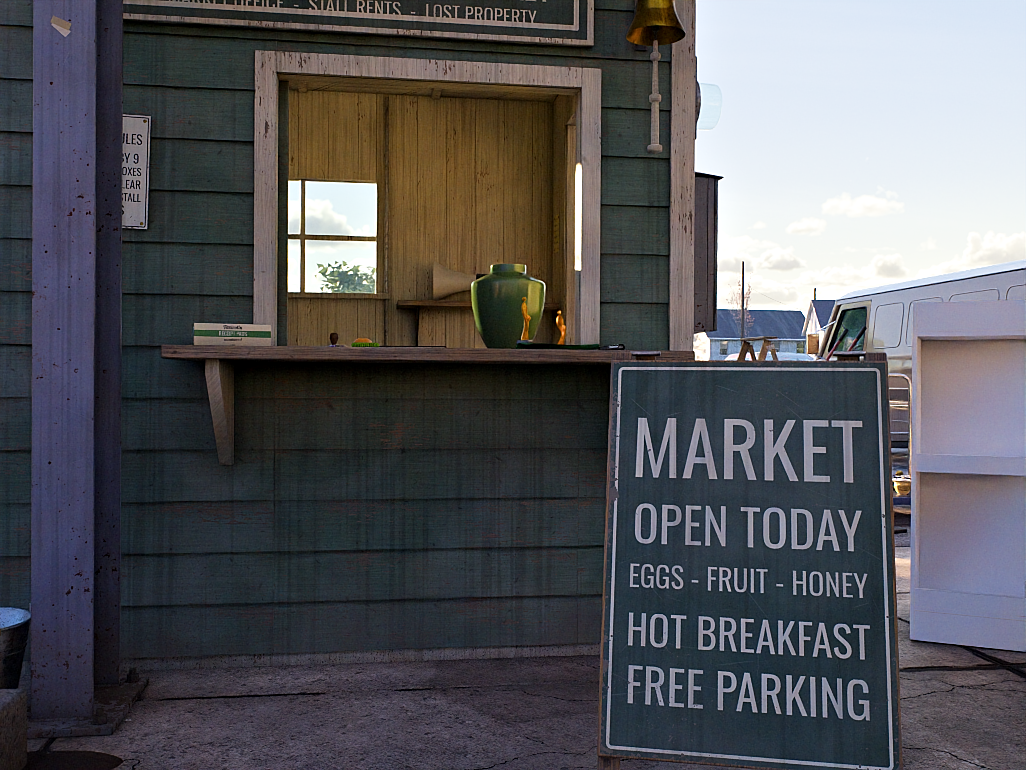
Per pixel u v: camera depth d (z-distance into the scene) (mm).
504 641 2975
